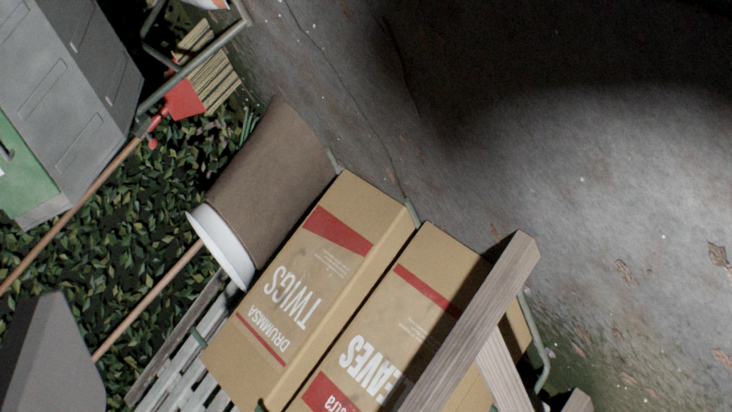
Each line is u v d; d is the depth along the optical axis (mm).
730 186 1286
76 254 3434
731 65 1116
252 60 3048
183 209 3781
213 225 2910
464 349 1970
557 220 1882
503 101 1737
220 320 3741
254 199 2944
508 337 2423
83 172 2529
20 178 2454
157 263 3761
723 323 1560
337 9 2128
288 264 2807
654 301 1742
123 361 3768
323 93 2641
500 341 2088
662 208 1495
